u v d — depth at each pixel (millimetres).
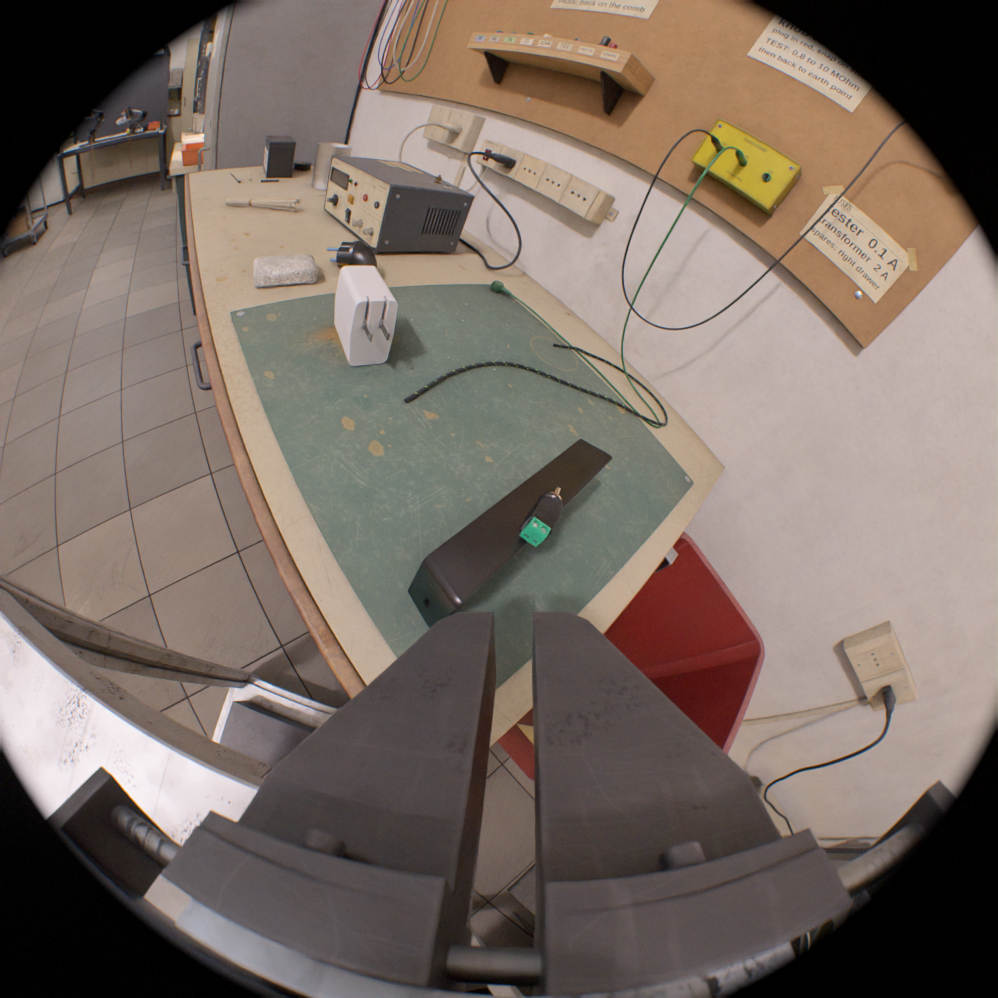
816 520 369
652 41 201
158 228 1618
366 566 198
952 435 189
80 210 1404
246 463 201
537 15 249
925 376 200
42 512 610
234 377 231
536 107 369
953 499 202
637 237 406
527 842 746
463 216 444
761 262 305
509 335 403
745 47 139
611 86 265
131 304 1183
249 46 304
